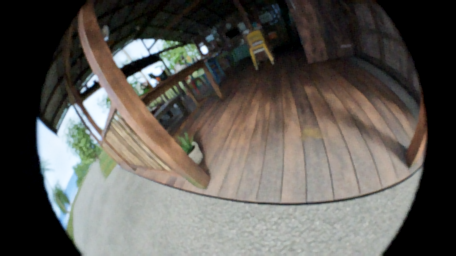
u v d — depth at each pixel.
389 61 0.501
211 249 0.463
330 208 0.381
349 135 0.569
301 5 1.066
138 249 0.532
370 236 0.161
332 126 0.690
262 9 4.068
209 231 0.554
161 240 0.578
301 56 2.207
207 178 0.835
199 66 1.640
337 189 0.422
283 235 0.401
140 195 1.083
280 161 0.718
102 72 0.333
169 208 0.794
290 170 0.639
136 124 0.495
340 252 0.209
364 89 0.717
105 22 0.991
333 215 0.351
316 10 1.028
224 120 1.474
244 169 0.803
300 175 0.586
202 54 6.486
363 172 0.385
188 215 0.688
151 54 3.704
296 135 0.804
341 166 0.486
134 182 1.380
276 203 0.563
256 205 0.577
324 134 0.685
